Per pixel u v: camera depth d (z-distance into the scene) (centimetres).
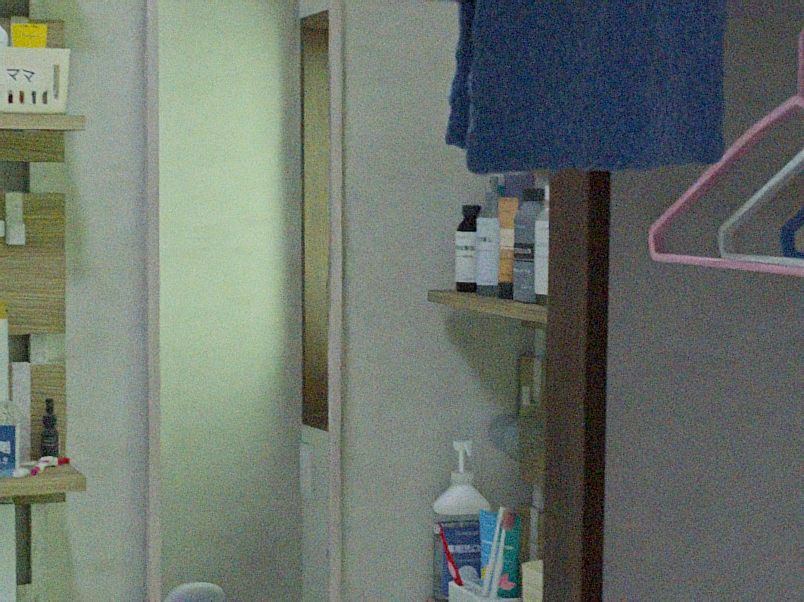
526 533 283.8
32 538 257.5
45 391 255.1
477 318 285.7
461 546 274.9
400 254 279.7
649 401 148.9
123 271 262.8
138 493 266.1
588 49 112.4
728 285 151.1
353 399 278.4
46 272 253.9
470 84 110.1
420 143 279.7
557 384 150.5
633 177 146.7
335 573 275.9
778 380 153.7
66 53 238.4
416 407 282.7
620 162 113.6
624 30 113.5
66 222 258.9
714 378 151.2
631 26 113.6
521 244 252.6
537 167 111.4
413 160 279.4
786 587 155.7
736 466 152.7
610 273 146.5
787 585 155.7
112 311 262.6
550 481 152.1
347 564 280.1
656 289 148.4
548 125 111.5
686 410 150.4
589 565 147.3
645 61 113.9
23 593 260.5
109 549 265.0
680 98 115.9
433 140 280.5
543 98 111.2
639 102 113.7
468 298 263.0
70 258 259.6
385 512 282.0
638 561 149.6
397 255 279.5
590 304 145.6
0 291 251.5
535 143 111.2
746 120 150.6
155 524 264.3
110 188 261.1
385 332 279.7
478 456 287.6
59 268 254.5
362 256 277.3
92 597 264.6
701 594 152.3
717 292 150.7
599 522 147.4
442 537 271.9
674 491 150.5
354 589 280.9
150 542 264.1
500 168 110.4
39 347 255.8
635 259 147.4
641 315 148.0
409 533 283.9
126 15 260.1
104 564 264.9
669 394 149.6
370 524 281.1
